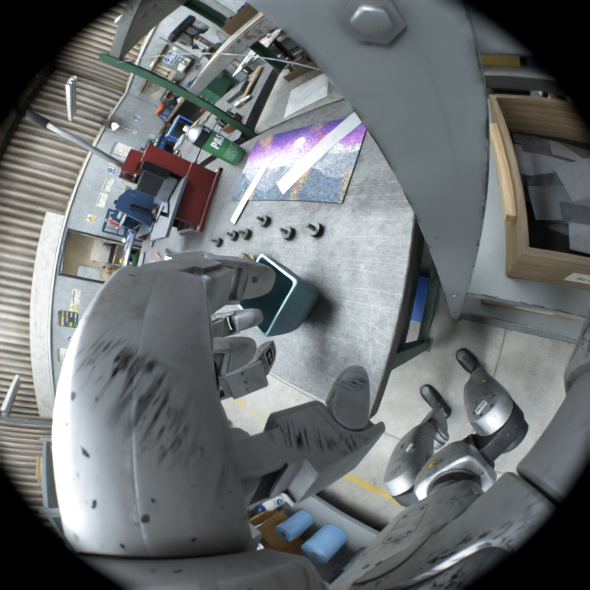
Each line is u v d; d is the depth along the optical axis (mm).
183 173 616
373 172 315
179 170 603
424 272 989
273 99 632
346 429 64
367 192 319
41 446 1865
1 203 1586
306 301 309
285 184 441
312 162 400
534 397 535
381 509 844
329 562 729
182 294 55
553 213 142
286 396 1425
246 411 1661
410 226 270
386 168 301
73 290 3236
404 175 70
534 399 533
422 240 628
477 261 244
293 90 561
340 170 354
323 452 53
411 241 268
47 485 385
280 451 50
